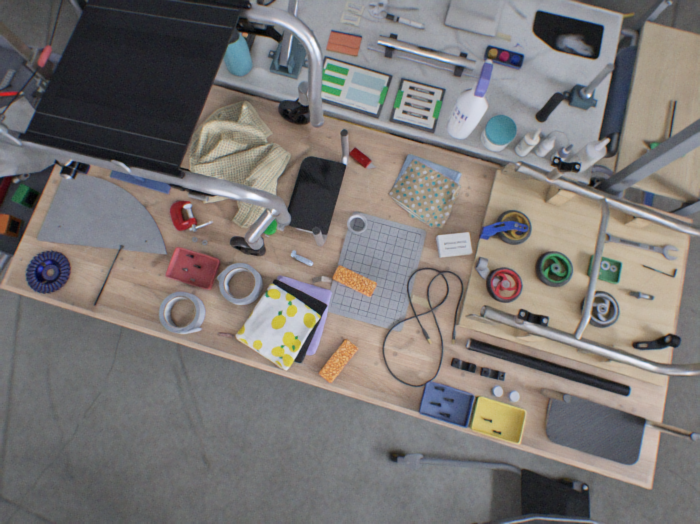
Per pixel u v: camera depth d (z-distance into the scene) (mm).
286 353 1221
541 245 1288
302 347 1217
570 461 1192
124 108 889
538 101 1396
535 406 1219
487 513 1995
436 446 2047
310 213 1294
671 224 1248
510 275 1251
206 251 1293
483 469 2030
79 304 1260
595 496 2013
